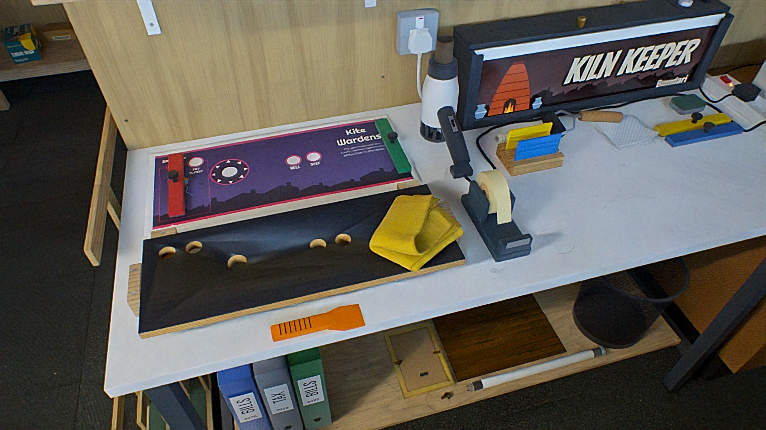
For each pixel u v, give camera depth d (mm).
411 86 1261
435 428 1613
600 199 1042
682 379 1628
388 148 1143
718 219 1001
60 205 2334
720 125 1194
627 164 1119
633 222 997
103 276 2046
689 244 956
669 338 1587
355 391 1473
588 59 1176
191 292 825
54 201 2353
